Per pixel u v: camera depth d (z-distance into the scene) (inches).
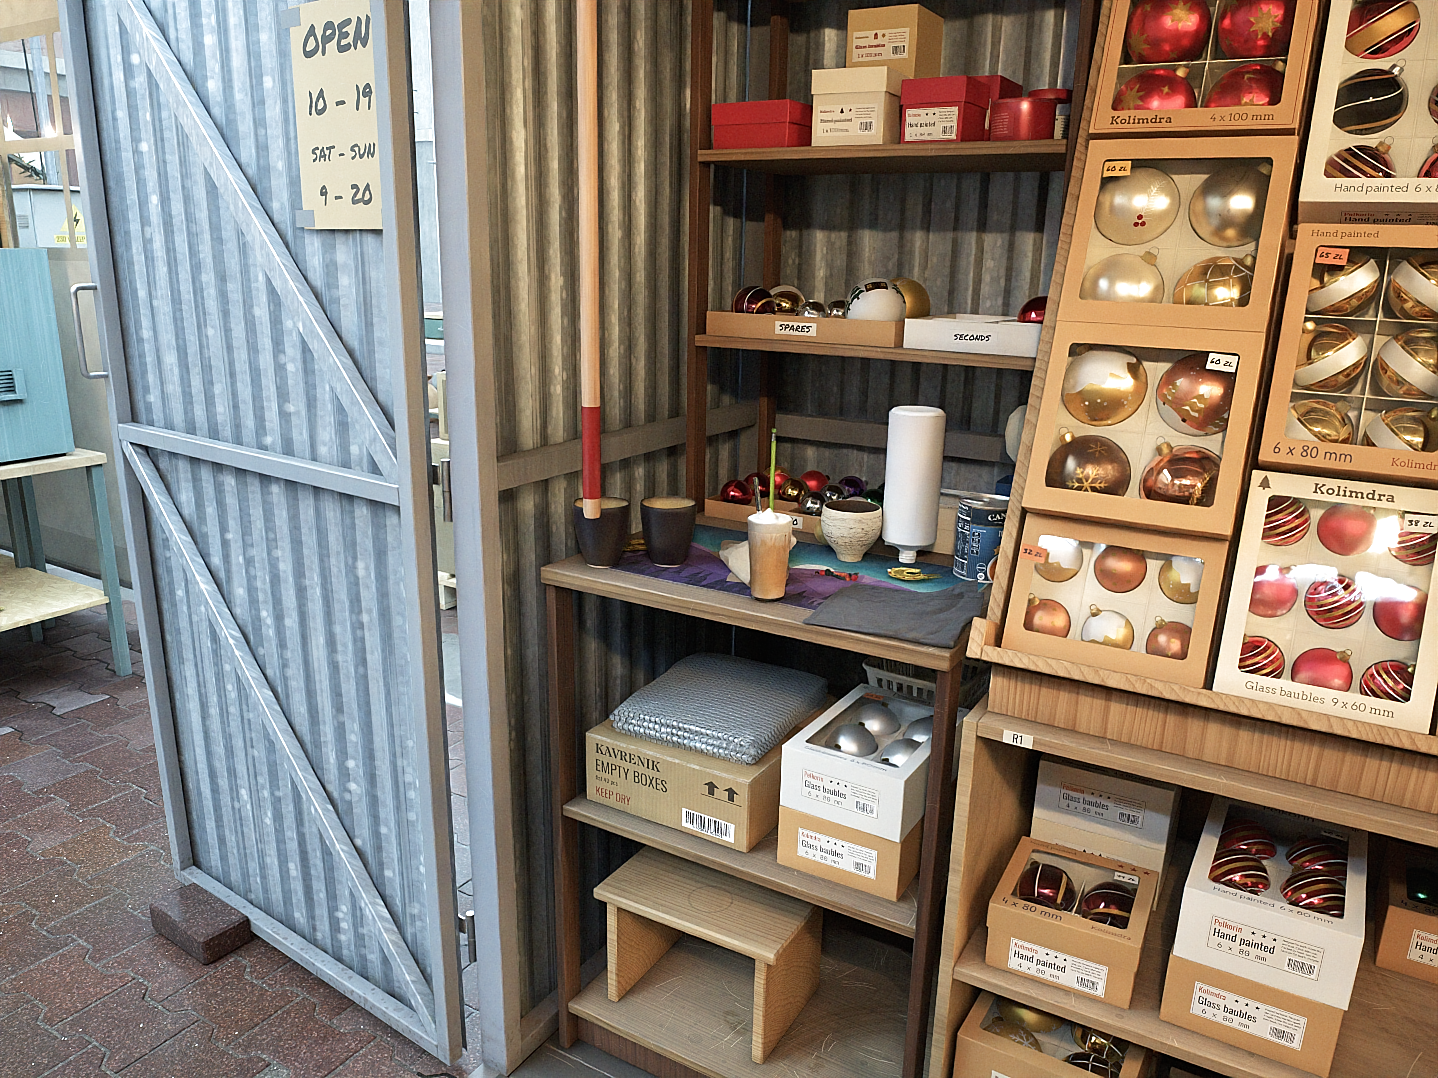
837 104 62.89
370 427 58.48
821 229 79.68
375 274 57.78
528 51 57.82
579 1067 69.12
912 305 68.48
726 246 80.10
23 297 114.19
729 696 71.17
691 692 71.54
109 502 144.78
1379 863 59.95
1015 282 73.01
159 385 73.81
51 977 76.22
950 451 76.51
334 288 59.75
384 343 58.72
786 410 85.11
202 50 62.59
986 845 55.24
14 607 122.75
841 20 75.55
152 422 75.84
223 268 66.12
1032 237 71.74
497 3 55.07
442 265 55.14
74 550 153.24
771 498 65.69
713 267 78.33
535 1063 69.37
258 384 66.44
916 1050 55.84
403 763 66.04
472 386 55.99
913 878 58.69
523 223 60.11
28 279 114.33
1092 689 47.65
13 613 120.76
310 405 63.38
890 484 61.69
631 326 71.07
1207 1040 48.24
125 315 75.36
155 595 80.82
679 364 76.96
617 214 67.41
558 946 68.62
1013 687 49.59
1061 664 46.16
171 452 74.78
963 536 60.02
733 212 79.66
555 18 59.54
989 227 73.61
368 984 73.71
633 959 70.88
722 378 82.76
